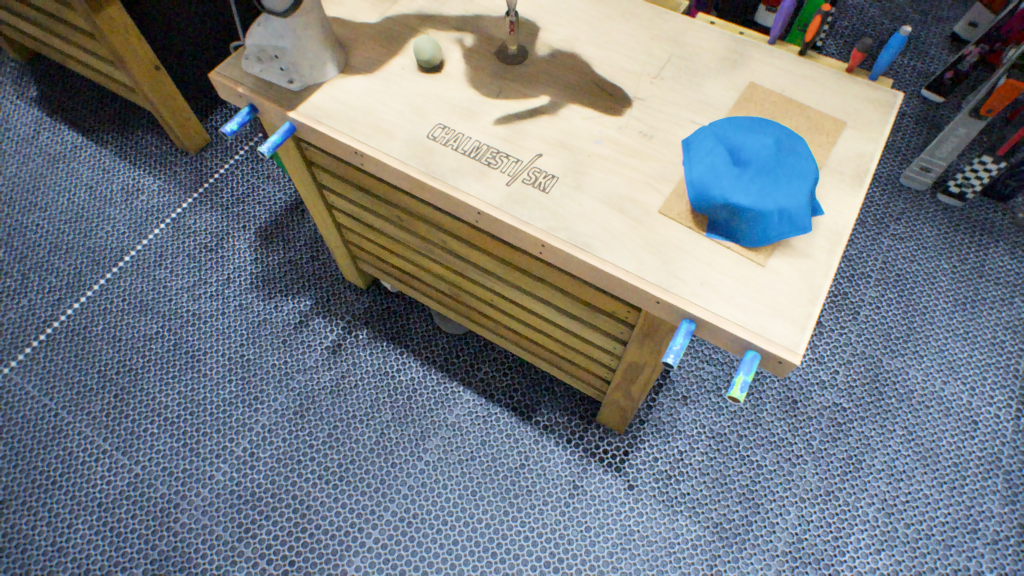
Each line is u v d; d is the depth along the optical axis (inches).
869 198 82.96
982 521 62.34
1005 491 63.84
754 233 37.70
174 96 79.28
